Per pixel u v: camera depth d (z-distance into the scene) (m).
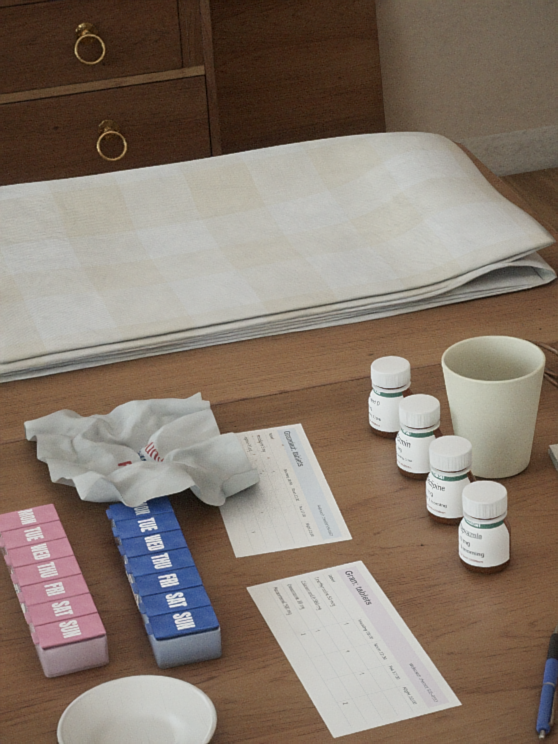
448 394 1.665
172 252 2.126
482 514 1.524
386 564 1.571
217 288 2.020
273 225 2.175
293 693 1.423
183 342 1.942
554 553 1.571
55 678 1.457
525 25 4.179
